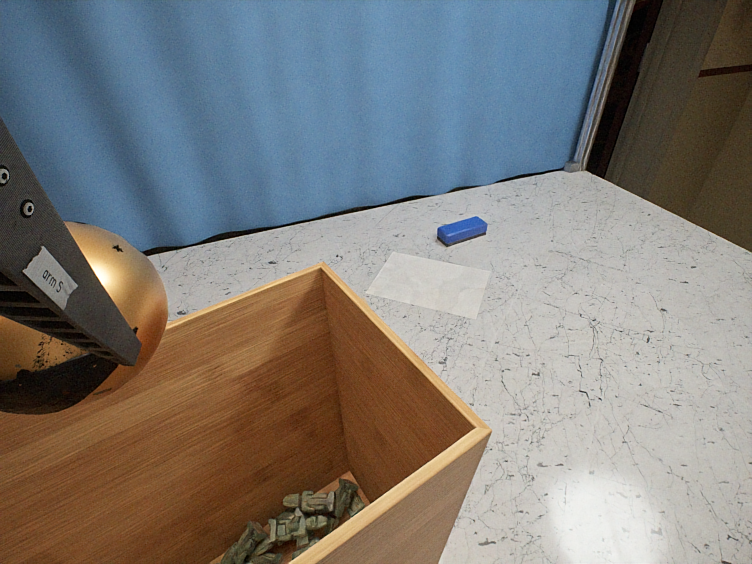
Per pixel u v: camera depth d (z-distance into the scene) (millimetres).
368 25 777
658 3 1603
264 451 365
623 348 622
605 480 462
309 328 325
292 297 300
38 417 232
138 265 158
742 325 654
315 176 925
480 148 1035
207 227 910
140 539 328
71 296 94
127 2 637
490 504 445
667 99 1656
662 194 1973
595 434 508
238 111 784
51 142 695
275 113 813
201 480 336
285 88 792
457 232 852
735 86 1717
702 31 1471
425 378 219
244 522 400
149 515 321
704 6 1441
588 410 536
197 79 731
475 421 195
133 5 643
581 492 452
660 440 499
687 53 1539
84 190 759
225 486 357
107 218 806
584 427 517
